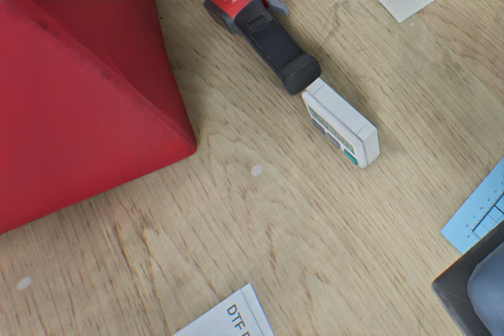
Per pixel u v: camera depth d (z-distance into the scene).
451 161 0.468
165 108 0.410
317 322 0.407
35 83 0.303
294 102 0.498
